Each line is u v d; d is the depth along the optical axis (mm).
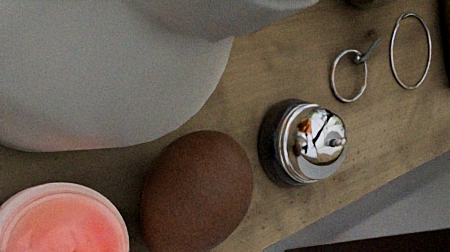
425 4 360
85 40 73
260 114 279
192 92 95
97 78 80
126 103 88
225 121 264
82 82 81
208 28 63
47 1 70
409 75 366
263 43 270
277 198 302
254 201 290
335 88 316
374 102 345
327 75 308
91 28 71
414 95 376
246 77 267
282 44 279
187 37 73
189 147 204
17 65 81
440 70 392
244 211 219
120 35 71
